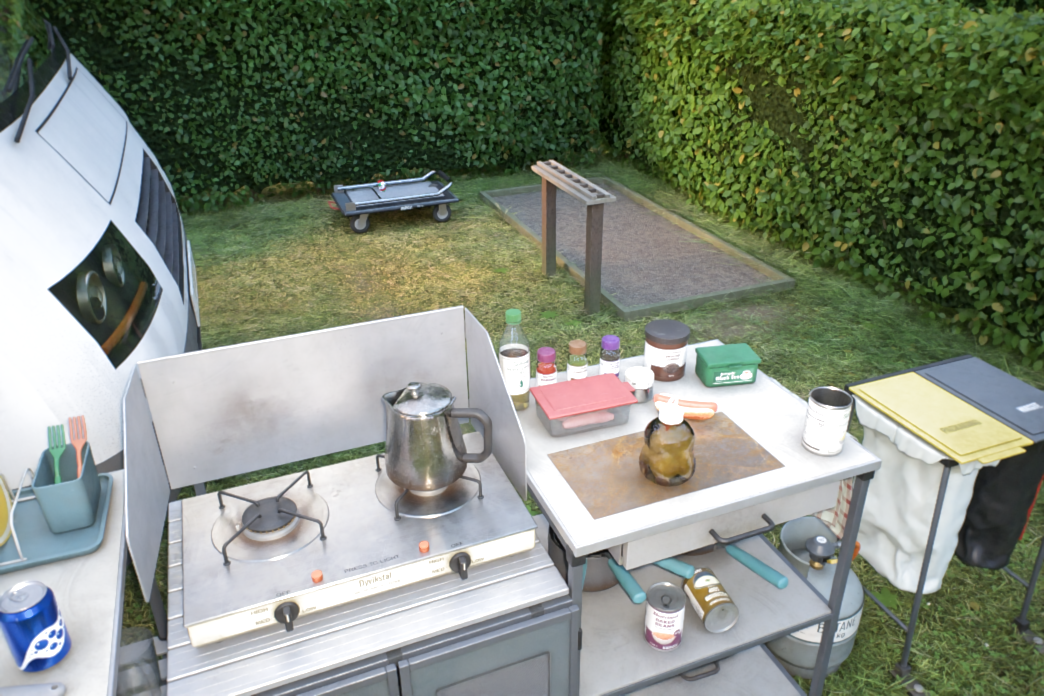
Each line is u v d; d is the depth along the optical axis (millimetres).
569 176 3889
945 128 3416
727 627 1615
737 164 4746
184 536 1347
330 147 5376
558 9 5558
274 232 5015
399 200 4983
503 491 1443
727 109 4785
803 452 1505
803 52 3977
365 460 1532
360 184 5228
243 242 4832
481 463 1519
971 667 2040
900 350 3544
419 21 5228
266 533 1331
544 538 1862
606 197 3596
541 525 1902
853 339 3603
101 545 1328
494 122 5729
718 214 5127
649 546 1351
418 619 1280
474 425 1703
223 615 1194
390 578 1289
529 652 1341
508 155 5882
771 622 1634
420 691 1281
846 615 1898
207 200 5227
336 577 1257
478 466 1511
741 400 1672
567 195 5629
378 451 2890
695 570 1664
